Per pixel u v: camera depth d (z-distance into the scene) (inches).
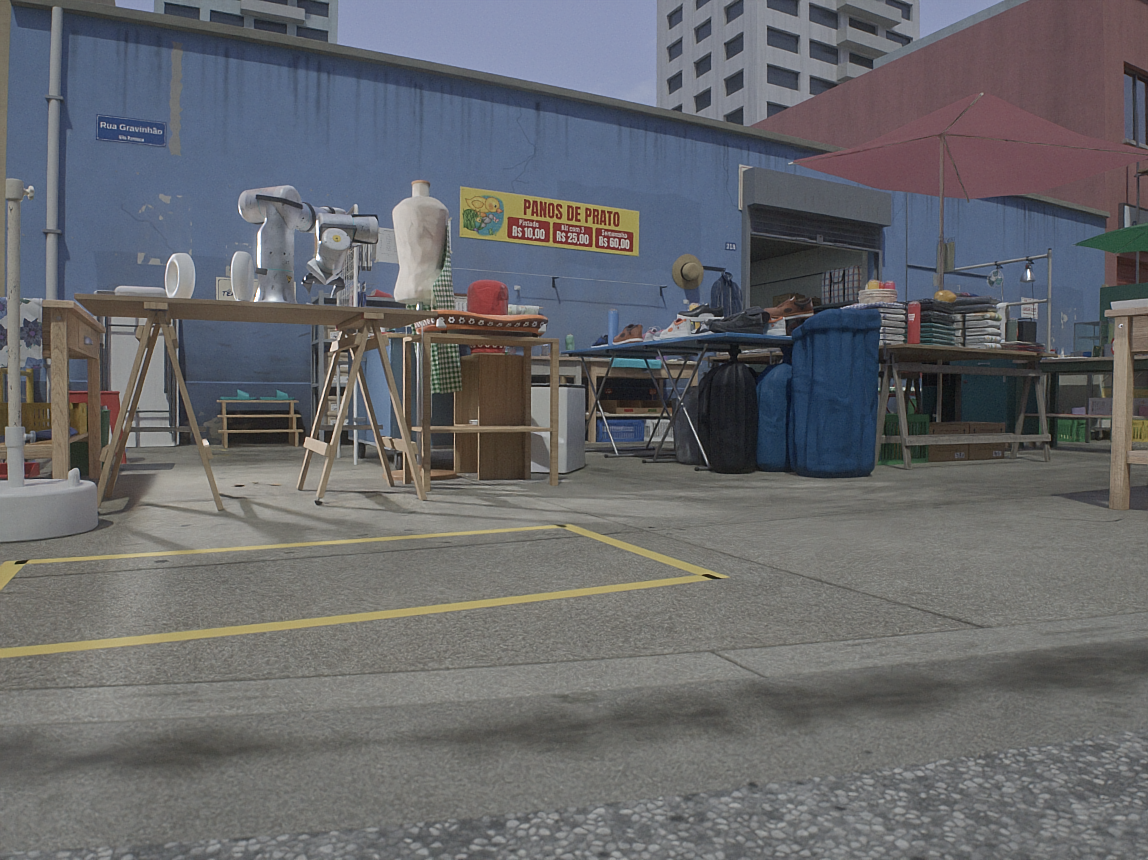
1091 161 217.91
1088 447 266.00
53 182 218.80
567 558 75.74
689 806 29.29
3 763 31.02
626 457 206.87
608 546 82.07
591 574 68.90
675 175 319.68
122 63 228.22
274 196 106.17
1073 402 321.95
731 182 332.70
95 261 227.71
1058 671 43.51
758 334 162.24
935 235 392.57
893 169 234.56
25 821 26.79
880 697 40.11
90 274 227.26
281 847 26.05
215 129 241.19
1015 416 260.29
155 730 35.07
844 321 153.37
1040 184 235.70
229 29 238.66
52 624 50.89
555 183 295.39
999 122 193.92
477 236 282.11
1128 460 109.01
